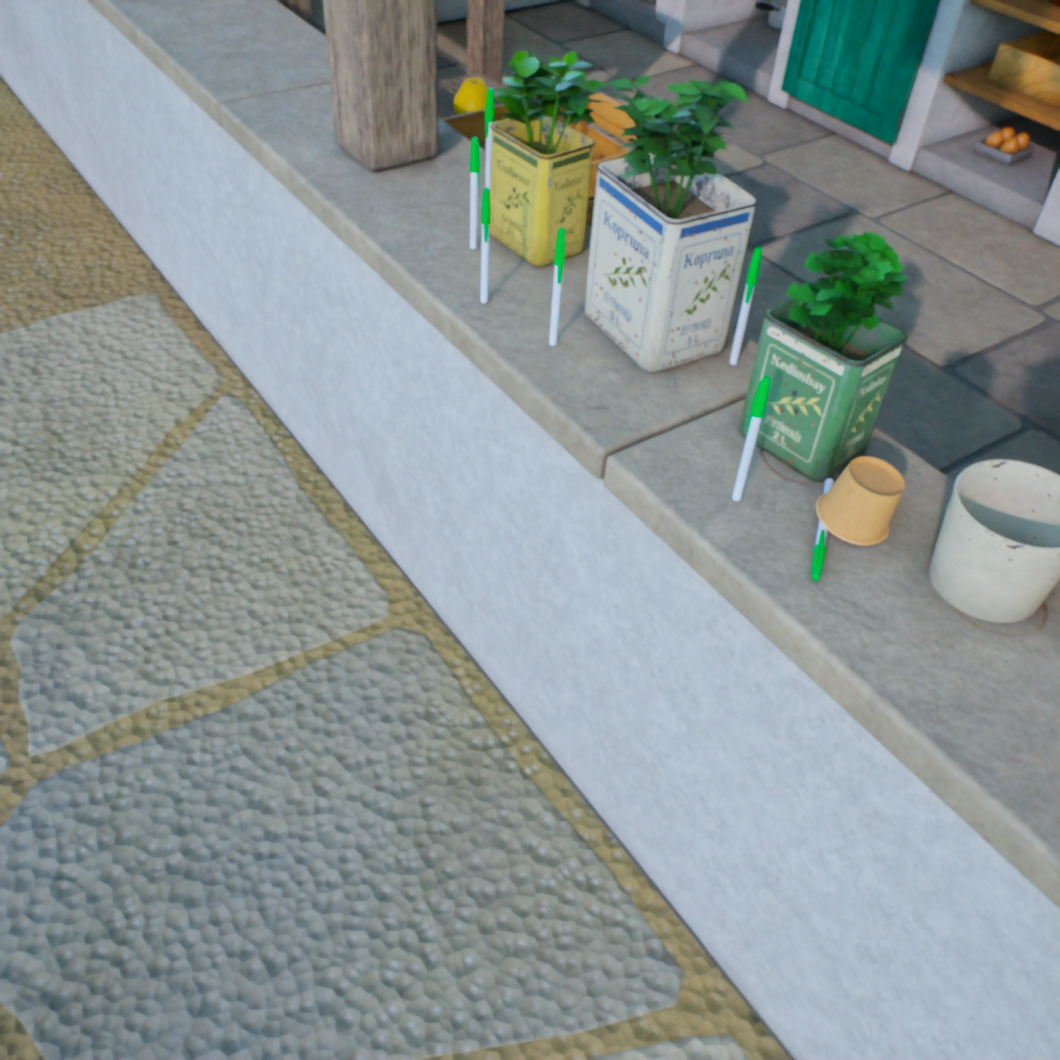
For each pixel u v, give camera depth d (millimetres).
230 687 1633
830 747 980
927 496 1076
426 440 1519
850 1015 1124
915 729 864
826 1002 1156
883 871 983
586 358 1228
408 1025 1279
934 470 1107
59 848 1425
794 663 979
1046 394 2296
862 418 1052
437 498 1565
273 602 1760
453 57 3584
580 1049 1271
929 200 2961
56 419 2082
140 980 1304
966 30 2840
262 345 2023
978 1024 950
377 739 1572
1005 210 2882
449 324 1293
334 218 1473
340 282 1573
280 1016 1280
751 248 2722
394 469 1671
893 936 1007
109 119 2355
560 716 1477
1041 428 2214
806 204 2905
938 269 2674
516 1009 1298
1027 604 937
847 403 1010
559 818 1490
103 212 2696
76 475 1966
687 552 1038
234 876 1406
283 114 1679
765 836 1135
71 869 1404
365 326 1554
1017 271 2681
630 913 1393
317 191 1500
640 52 3685
